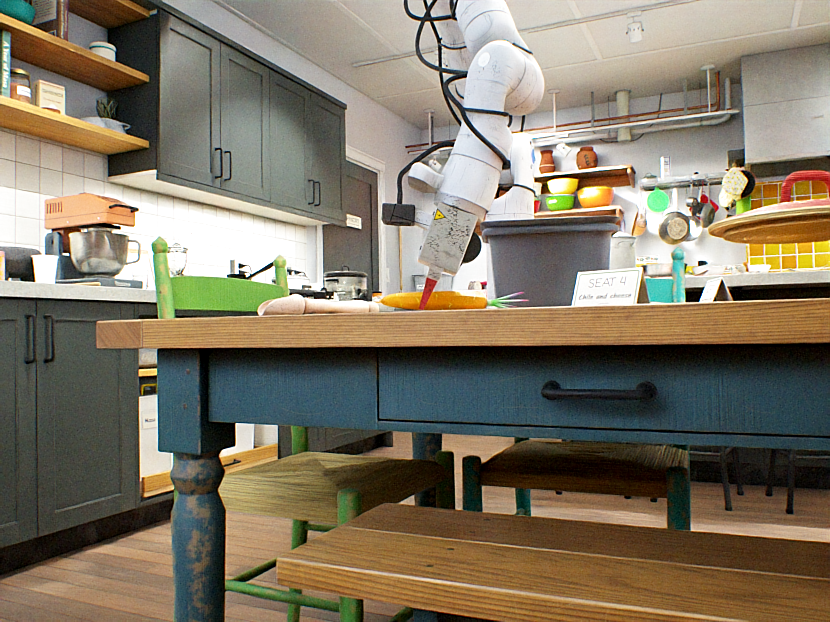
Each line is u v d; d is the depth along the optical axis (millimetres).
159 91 3104
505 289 1063
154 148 3106
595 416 755
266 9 4052
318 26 4296
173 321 930
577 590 734
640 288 887
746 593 712
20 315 2128
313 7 4040
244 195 3646
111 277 2678
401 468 1408
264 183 3789
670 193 5621
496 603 744
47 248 2724
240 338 882
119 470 2465
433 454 1731
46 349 2207
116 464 2453
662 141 5654
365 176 5539
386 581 799
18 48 2716
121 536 2515
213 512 990
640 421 735
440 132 6483
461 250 871
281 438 3341
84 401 2340
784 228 724
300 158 4127
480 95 867
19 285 2106
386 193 5868
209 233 3849
